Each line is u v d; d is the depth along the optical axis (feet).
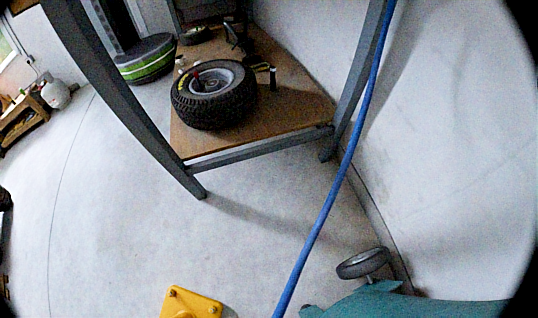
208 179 2.701
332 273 1.881
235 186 2.616
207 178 2.711
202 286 1.880
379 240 1.990
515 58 0.296
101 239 2.178
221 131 2.040
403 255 1.592
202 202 2.503
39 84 3.538
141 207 2.482
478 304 0.291
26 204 2.475
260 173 2.708
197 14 4.974
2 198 2.052
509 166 0.486
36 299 1.345
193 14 4.930
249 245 2.154
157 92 4.105
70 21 0.467
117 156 3.069
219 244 2.174
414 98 1.157
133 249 2.122
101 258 2.011
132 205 2.502
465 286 0.746
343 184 2.519
